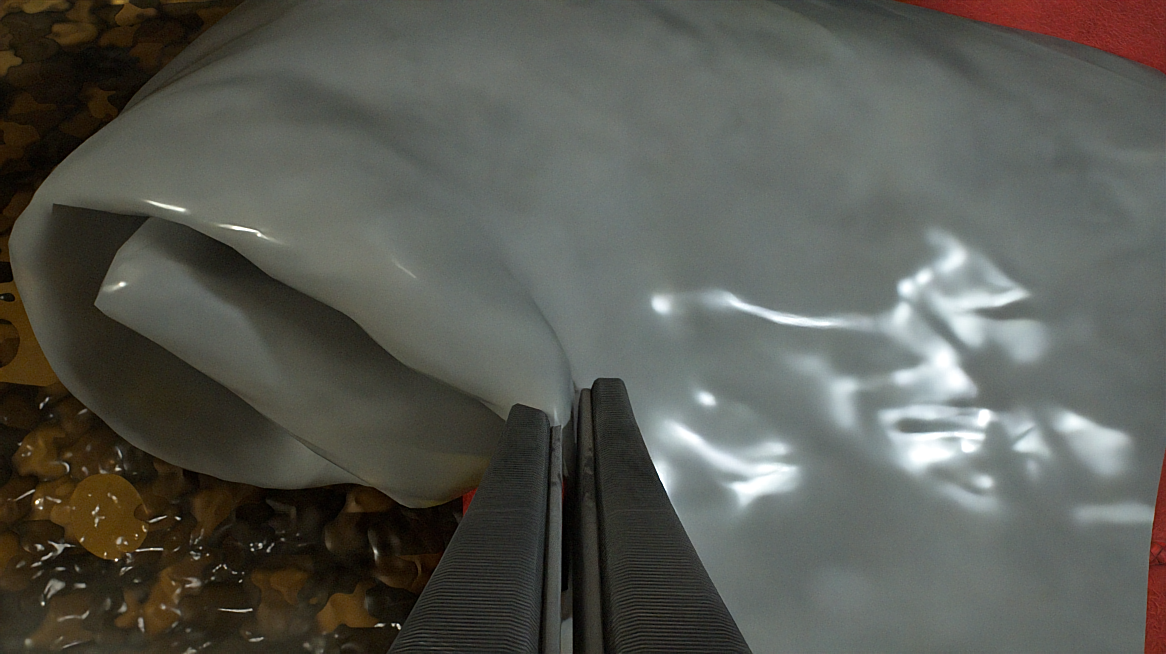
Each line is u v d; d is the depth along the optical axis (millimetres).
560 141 117
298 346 106
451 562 69
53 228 108
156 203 93
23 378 200
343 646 180
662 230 119
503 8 127
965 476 130
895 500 126
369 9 126
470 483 129
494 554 70
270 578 184
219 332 103
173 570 184
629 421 92
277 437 164
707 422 119
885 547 123
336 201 92
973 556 126
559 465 86
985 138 140
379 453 120
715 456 119
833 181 129
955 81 143
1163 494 195
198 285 100
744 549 119
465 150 111
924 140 135
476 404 116
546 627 65
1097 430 138
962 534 127
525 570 69
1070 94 154
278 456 164
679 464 118
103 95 232
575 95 120
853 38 141
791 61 133
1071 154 147
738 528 119
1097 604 129
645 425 116
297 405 112
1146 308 144
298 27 125
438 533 190
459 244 96
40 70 235
